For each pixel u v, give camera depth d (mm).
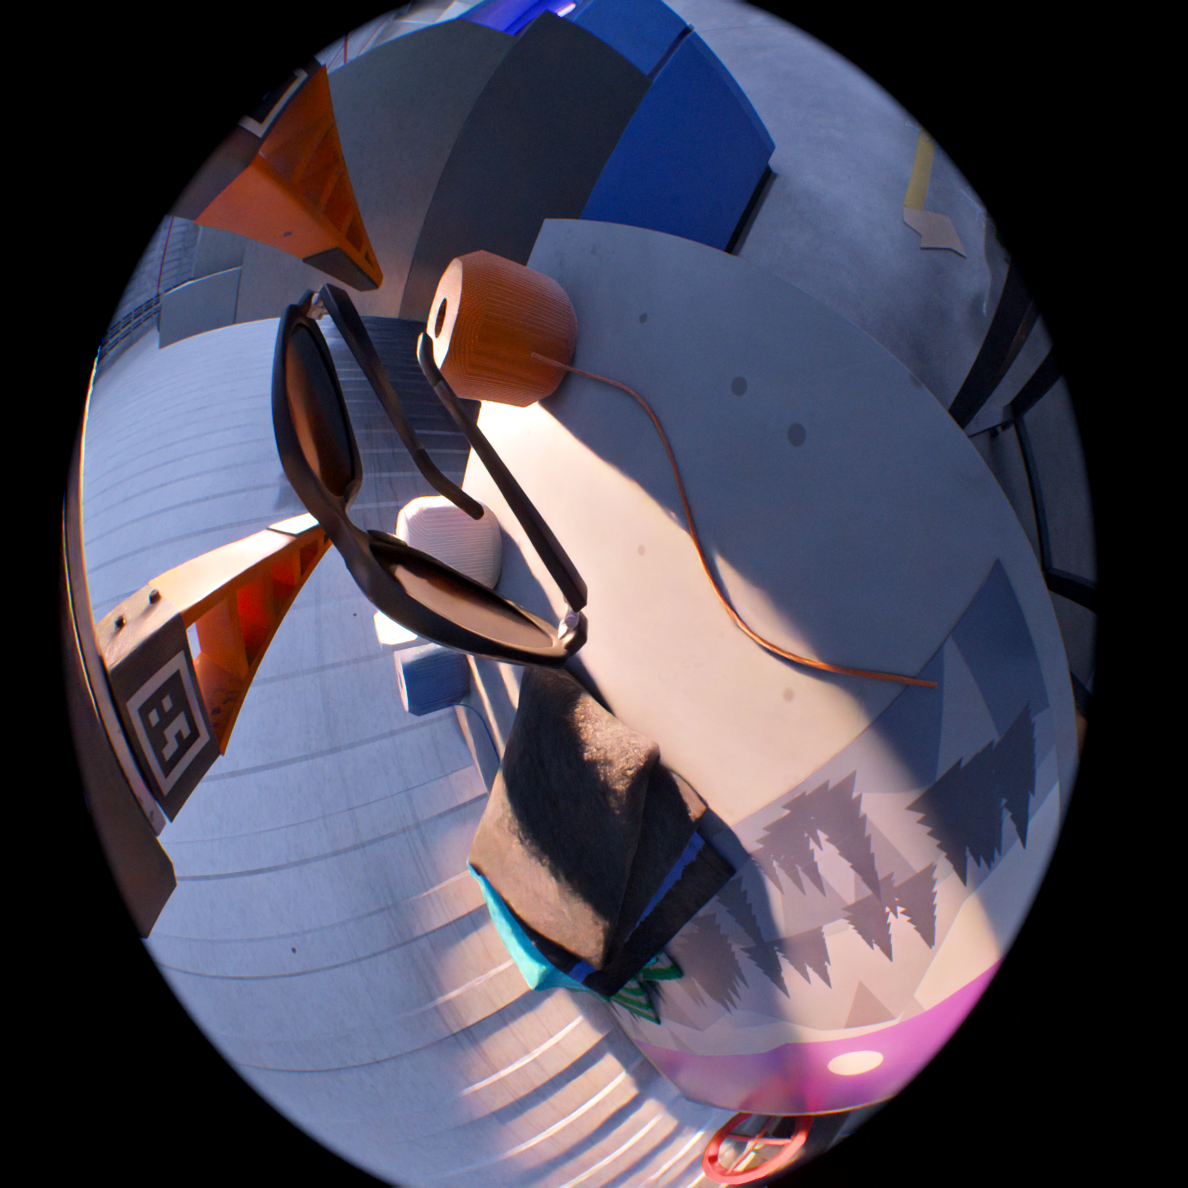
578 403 229
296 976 172
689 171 466
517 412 293
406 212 331
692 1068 181
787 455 127
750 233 665
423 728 559
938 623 77
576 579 95
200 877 138
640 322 176
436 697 421
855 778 108
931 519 76
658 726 207
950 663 71
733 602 160
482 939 373
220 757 283
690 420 164
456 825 480
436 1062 193
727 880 162
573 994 355
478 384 201
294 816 335
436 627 79
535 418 272
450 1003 274
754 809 155
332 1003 180
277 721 402
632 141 375
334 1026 152
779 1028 112
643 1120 172
